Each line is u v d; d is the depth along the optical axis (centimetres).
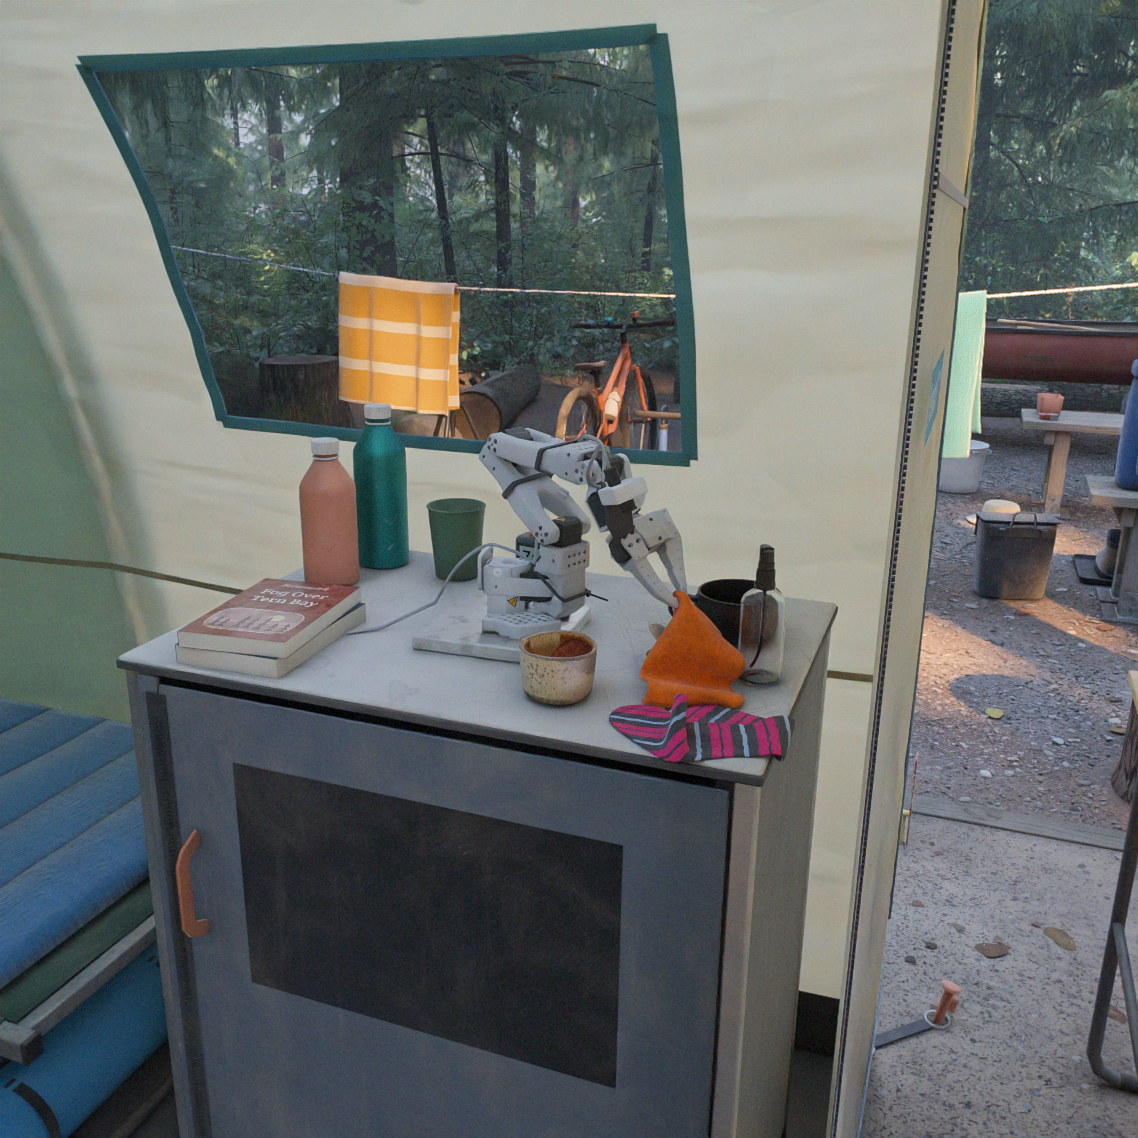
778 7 109.9
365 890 115.2
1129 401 387.7
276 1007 125.1
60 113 149.0
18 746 186.0
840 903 173.9
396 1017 118.7
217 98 137.5
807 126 118.4
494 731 103.9
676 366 143.0
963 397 262.9
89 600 211.2
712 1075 106.8
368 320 153.6
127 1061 171.4
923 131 115.9
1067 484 606.6
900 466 65.9
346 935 118.0
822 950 177.7
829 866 172.4
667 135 123.0
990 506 518.2
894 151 118.0
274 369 164.5
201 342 167.5
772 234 127.8
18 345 186.2
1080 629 384.5
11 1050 126.7
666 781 98.7
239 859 120.8
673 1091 108.0
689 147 123.4
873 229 124.5
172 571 199.0
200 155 145.5
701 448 148.1
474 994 113.7
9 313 182.6
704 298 136.1
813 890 174.5
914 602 114.0
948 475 579.6
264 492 180.8
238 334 164.0
